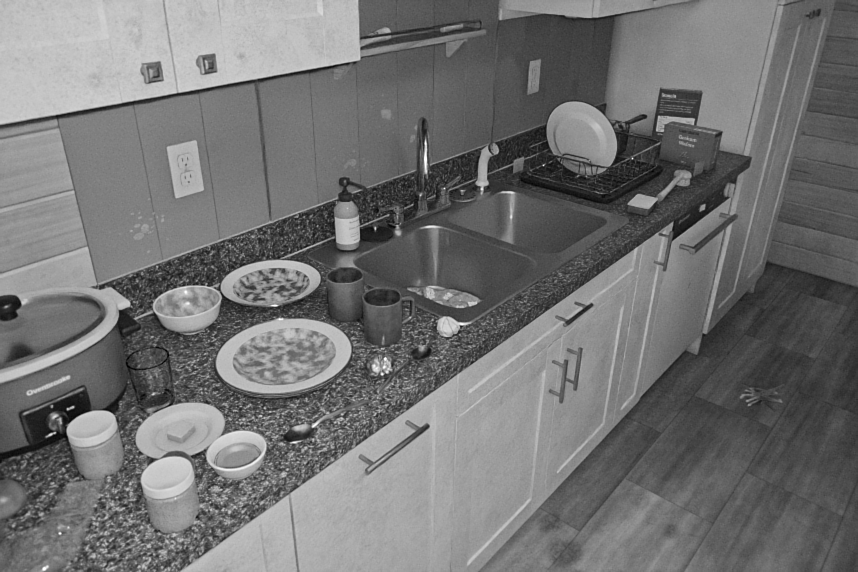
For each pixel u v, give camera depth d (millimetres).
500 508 1864
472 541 1788
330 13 1205
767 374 2876
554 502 2225
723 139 2609
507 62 2248
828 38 3278
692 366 2921
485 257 1855
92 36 920
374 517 1379
